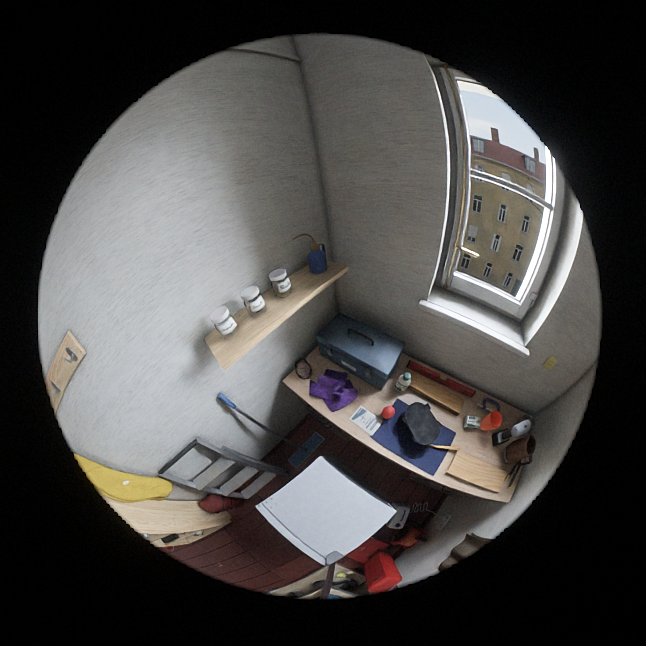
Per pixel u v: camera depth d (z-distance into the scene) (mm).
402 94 161
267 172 433
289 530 331
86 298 139
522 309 379
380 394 775
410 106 190
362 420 689
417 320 750
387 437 605
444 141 227
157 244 288
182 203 293
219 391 624
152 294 323
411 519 560
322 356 1007
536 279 275
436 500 625
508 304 434
